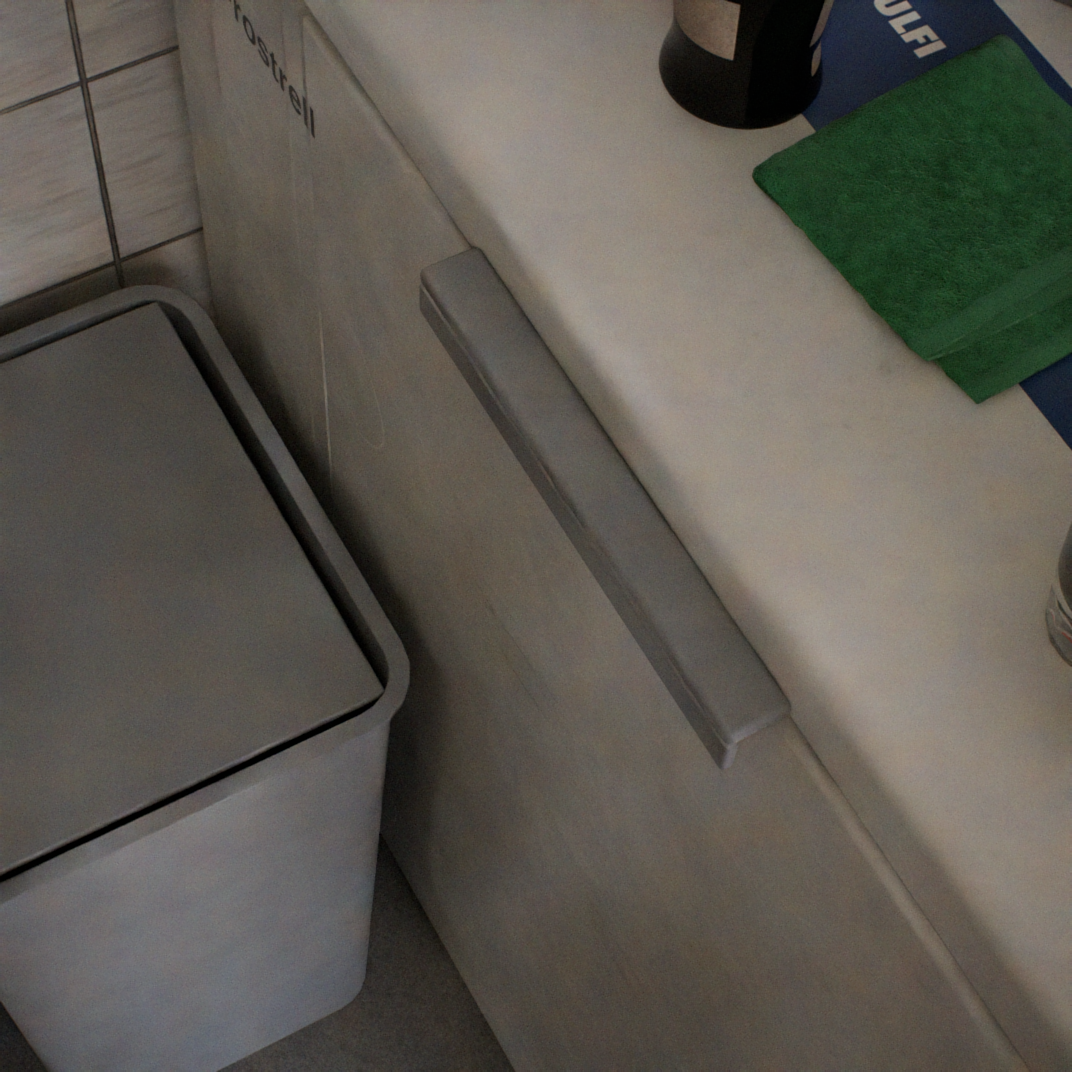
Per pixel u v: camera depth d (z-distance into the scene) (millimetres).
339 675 1142
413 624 1204
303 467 1292
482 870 1304
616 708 932
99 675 1136
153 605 1159
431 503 1065
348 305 1053
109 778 1106
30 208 1213
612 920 1081
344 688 1138
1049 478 750
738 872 875
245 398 1227
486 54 841
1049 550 736
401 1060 1508
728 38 788
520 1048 1423
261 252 1168
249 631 1153
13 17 1098
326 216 1024
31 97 1147
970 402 766
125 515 1186
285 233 1105
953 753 695
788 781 783
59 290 1279
